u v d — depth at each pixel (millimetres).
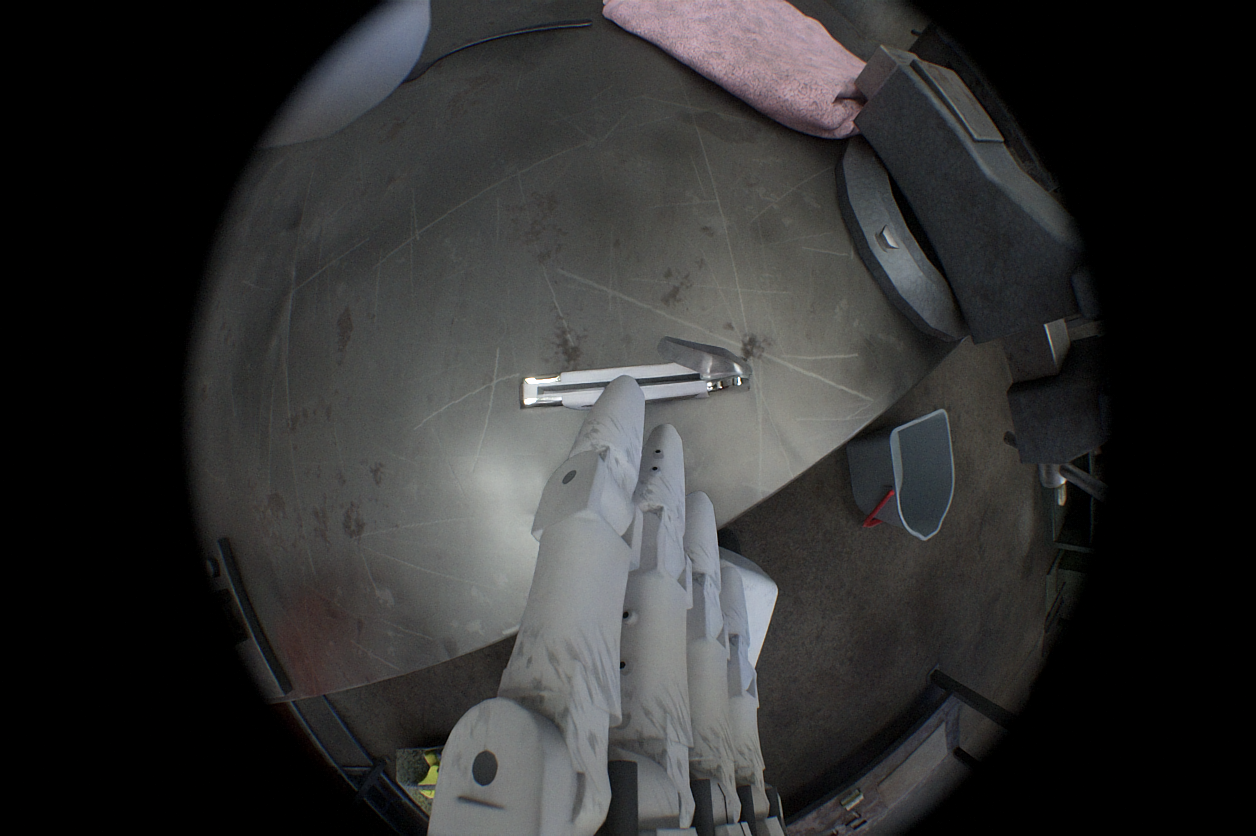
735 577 104
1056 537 1185
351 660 158
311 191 174
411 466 175
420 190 184
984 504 1226
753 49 184
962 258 161
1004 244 124
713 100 208
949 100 110
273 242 168
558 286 189
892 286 200
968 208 138
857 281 207
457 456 178
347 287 175
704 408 192
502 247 187
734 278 198
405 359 178
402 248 181
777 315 199
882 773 878
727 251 199
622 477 69
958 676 1169
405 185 183
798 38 189
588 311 189
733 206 202
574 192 193
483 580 175
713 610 78
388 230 180
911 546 1163
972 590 1196
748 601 710
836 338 203
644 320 192
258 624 144
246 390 160
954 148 123
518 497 180
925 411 1204
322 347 171
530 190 191
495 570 176
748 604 709
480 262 185
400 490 173
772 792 52
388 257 179
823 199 210
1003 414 1275
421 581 170
